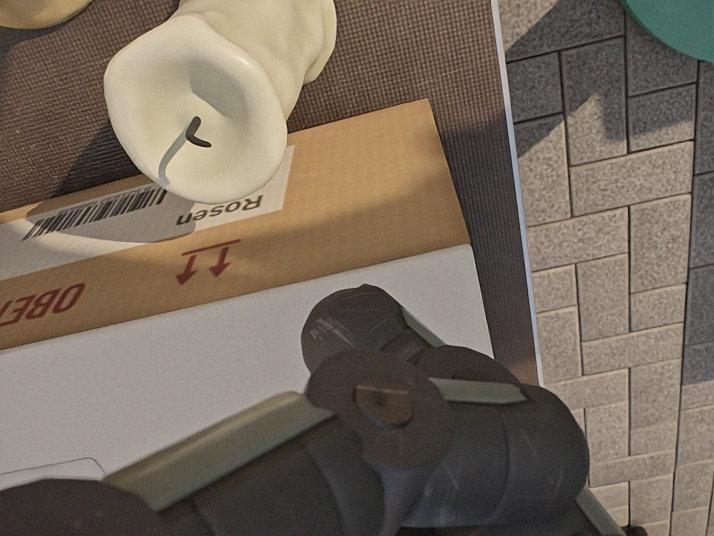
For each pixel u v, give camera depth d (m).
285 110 0.160
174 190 0.159
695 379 1.445
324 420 0.058
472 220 0.293
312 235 0.174
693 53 0.969
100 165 0.275
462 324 0.162
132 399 0.176
